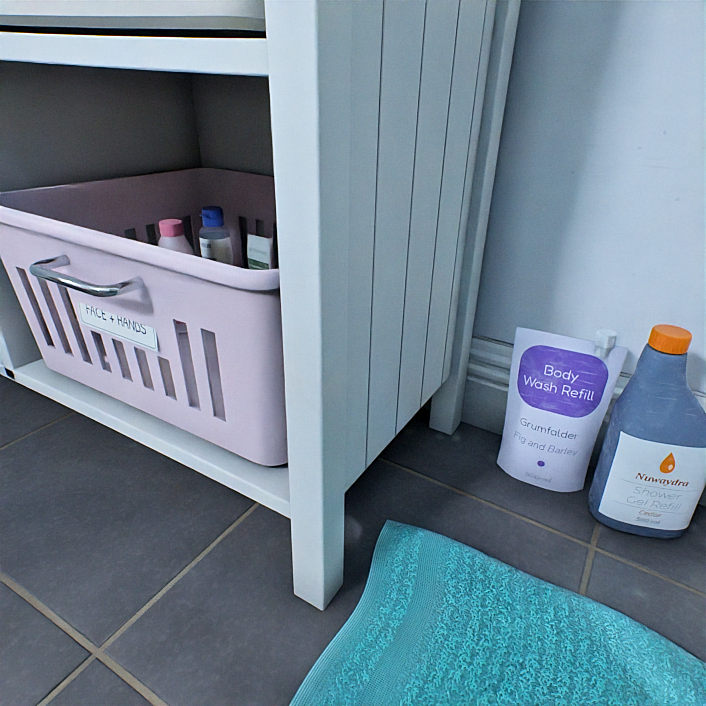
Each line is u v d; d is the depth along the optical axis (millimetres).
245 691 407
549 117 547
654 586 504
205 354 435
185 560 511
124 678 416
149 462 637
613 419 530
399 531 537
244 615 461
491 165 556
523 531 556
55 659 428
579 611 465
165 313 437
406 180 418
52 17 385
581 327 611
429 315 542
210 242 717
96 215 638
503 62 506
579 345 550
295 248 324
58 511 565
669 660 432
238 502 581
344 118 303
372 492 600
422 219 465
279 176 310
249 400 428
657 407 497
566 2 506
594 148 537
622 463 527
